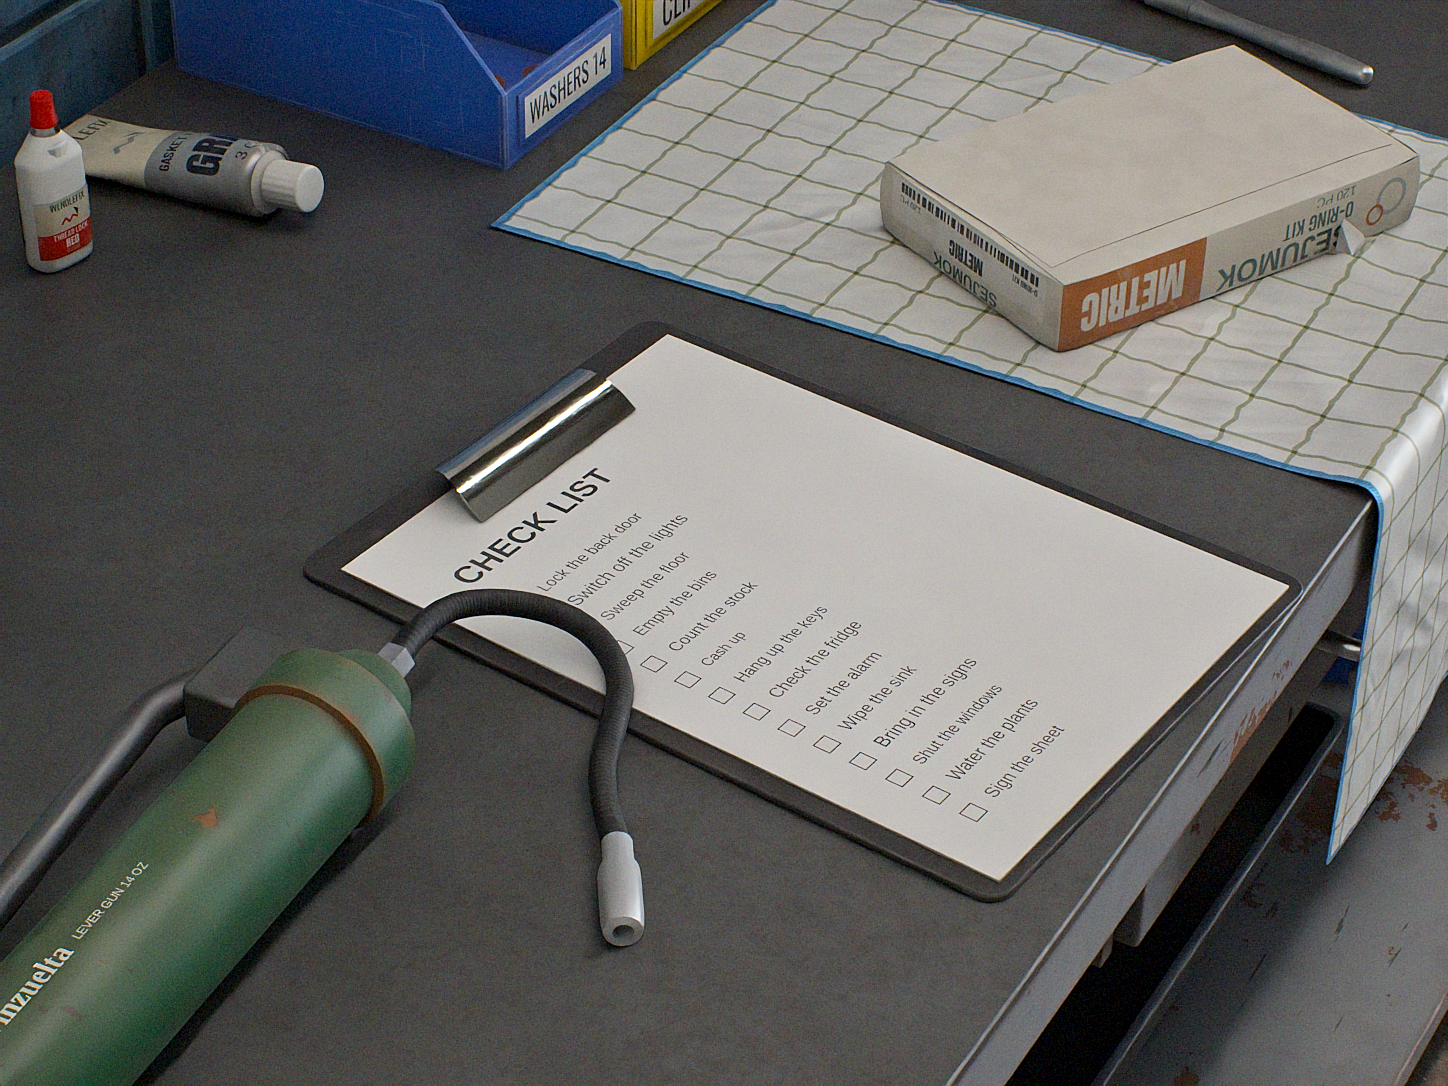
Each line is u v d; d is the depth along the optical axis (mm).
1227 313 1428
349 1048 1061
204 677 1144
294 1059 1056
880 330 1412
